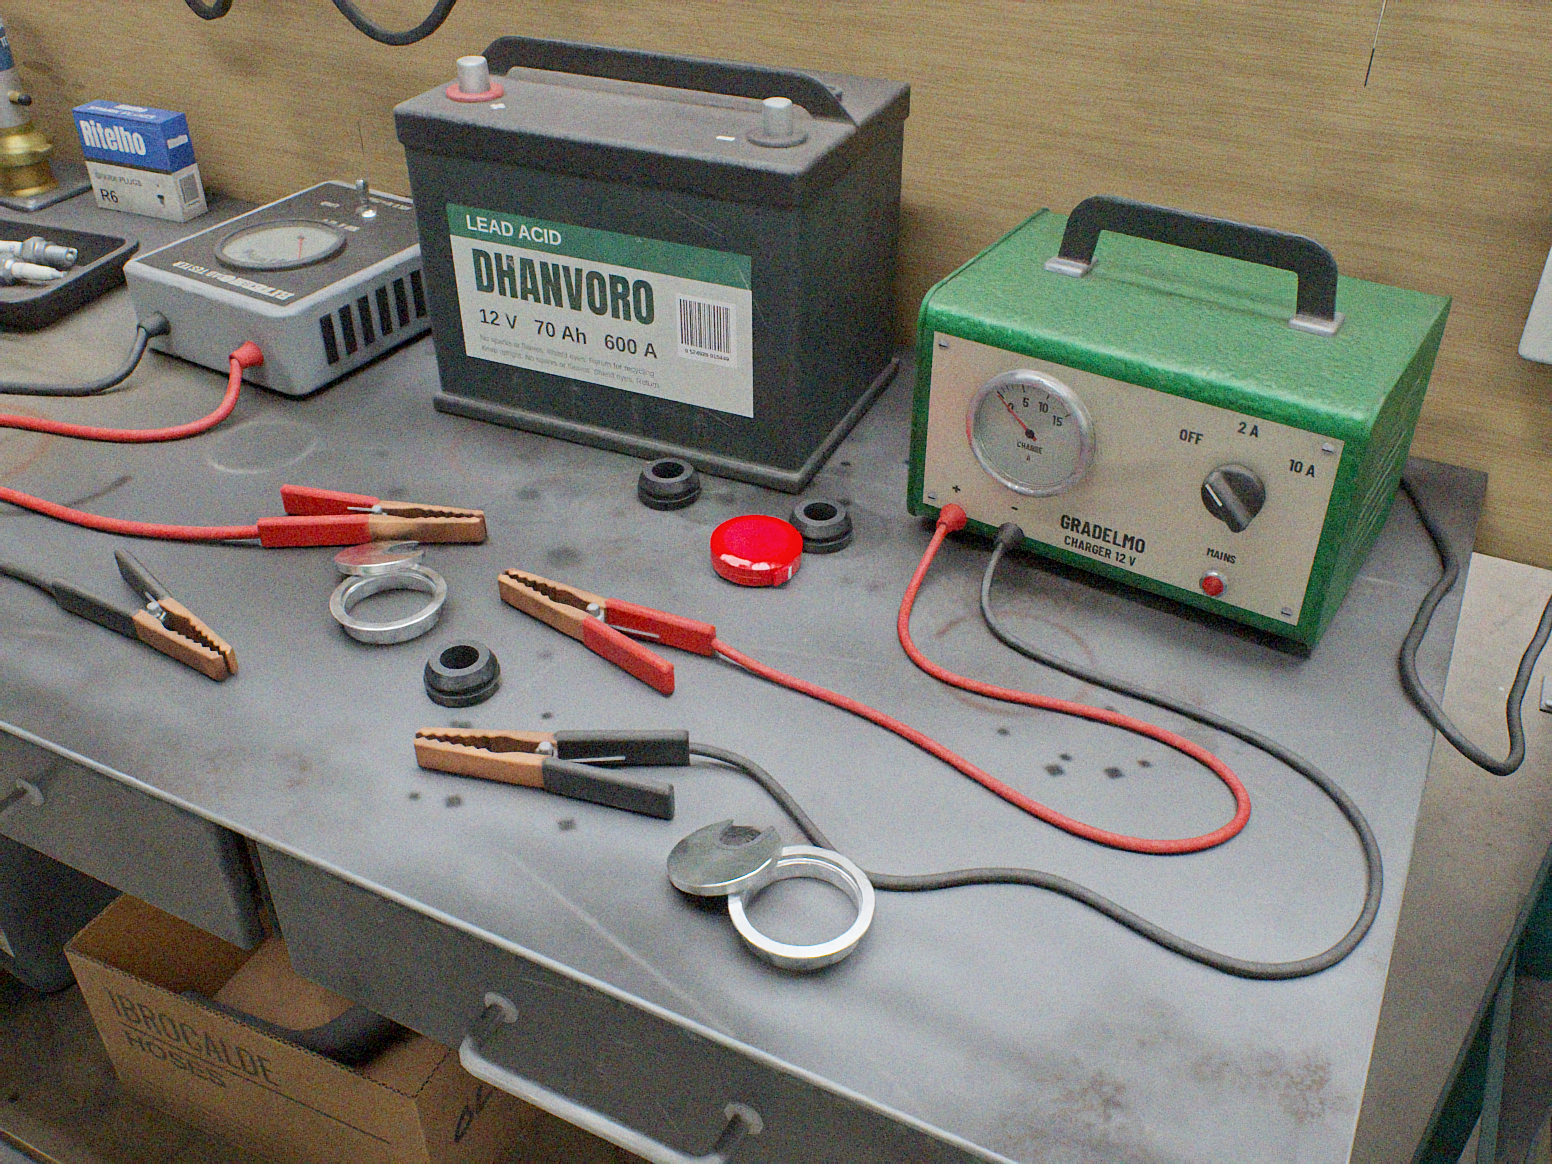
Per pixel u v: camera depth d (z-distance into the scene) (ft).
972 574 2.582
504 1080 2.091
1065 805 2.099
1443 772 6.450
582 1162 4.147
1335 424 2.127
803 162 2.459
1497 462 2.866
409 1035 4.489
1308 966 1.836
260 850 2.316
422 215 2.826
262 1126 4.045
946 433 2.525
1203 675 2.347
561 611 2.401
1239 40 2.679
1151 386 2.261
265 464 2.897
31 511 2.750
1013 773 2.155
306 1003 4.584
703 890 1.897
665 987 1.828
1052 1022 1.785
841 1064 1.735
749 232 2.542
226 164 4.081
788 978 1.841
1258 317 2.357
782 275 2.561
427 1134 3.677
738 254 2.573
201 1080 4.047
